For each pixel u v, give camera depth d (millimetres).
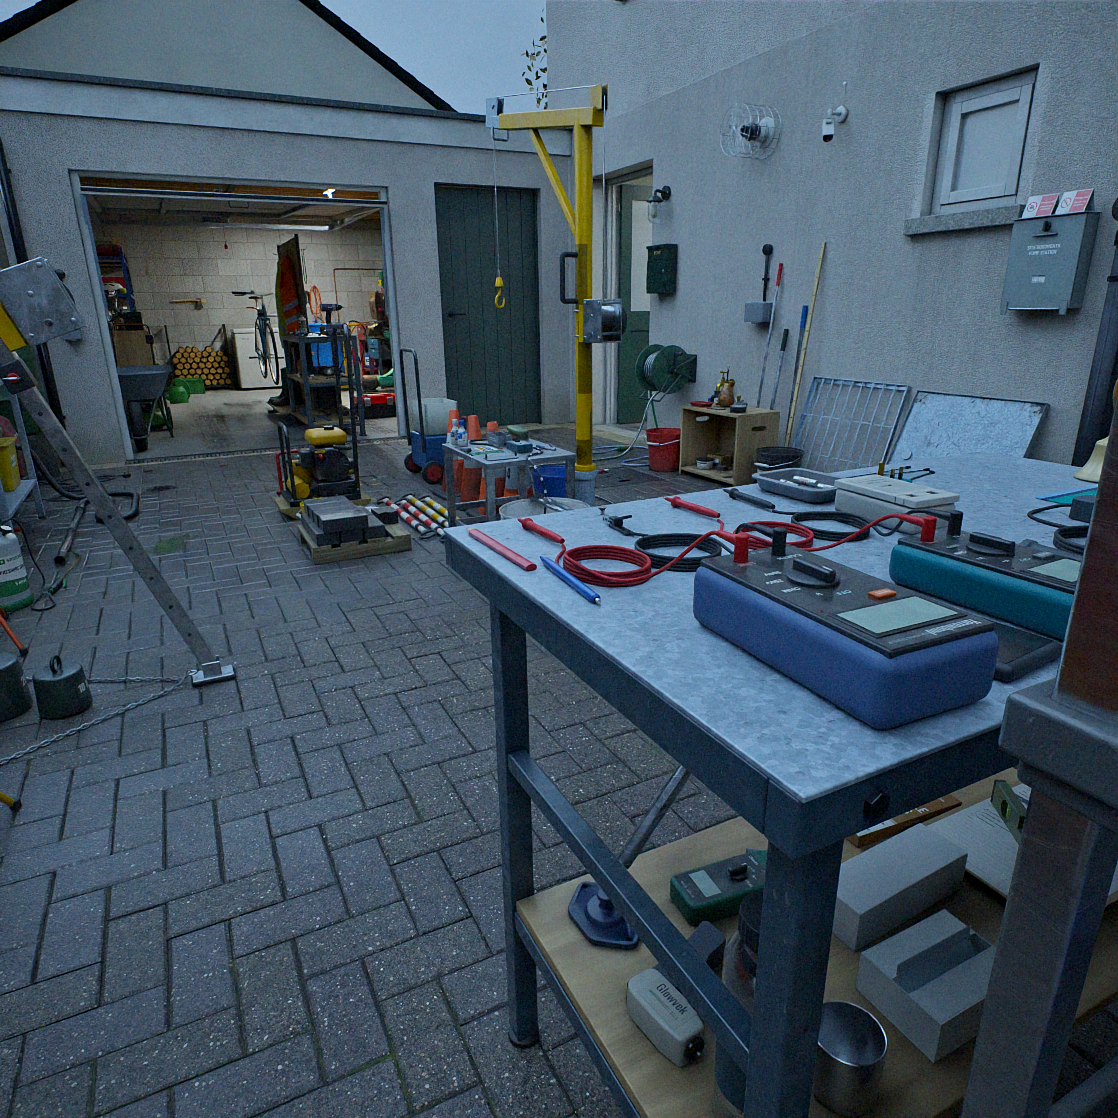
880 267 3998
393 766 1842
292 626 2665
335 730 1998
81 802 1719
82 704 2105
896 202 3853
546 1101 1055
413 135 5974
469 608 2801
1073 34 3031
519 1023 1115
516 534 883
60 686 2054
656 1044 827
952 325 3686
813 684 500
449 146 6139
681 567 747
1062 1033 371
